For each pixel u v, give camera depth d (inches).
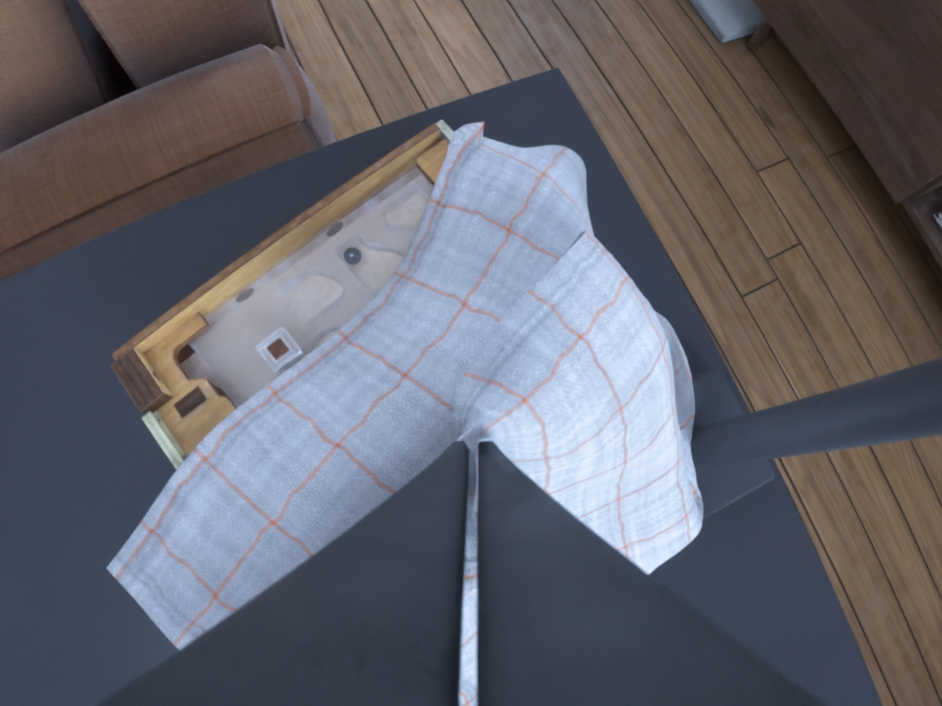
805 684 9.85
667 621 2.55
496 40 48.34
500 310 6.73
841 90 40.85
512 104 12.34
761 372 42.71
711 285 44.12
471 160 7.54
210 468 6.46
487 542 3.46
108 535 9.72
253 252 7.17
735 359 42.81
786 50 50.83
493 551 3.32
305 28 47.49
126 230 11.10
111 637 9.30
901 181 39.42
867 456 41.69
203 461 6.48
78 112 19.14
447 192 7.53
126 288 10.82
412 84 46.82
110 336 10.58
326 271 8.05
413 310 7.17
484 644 2.53
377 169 7.55
